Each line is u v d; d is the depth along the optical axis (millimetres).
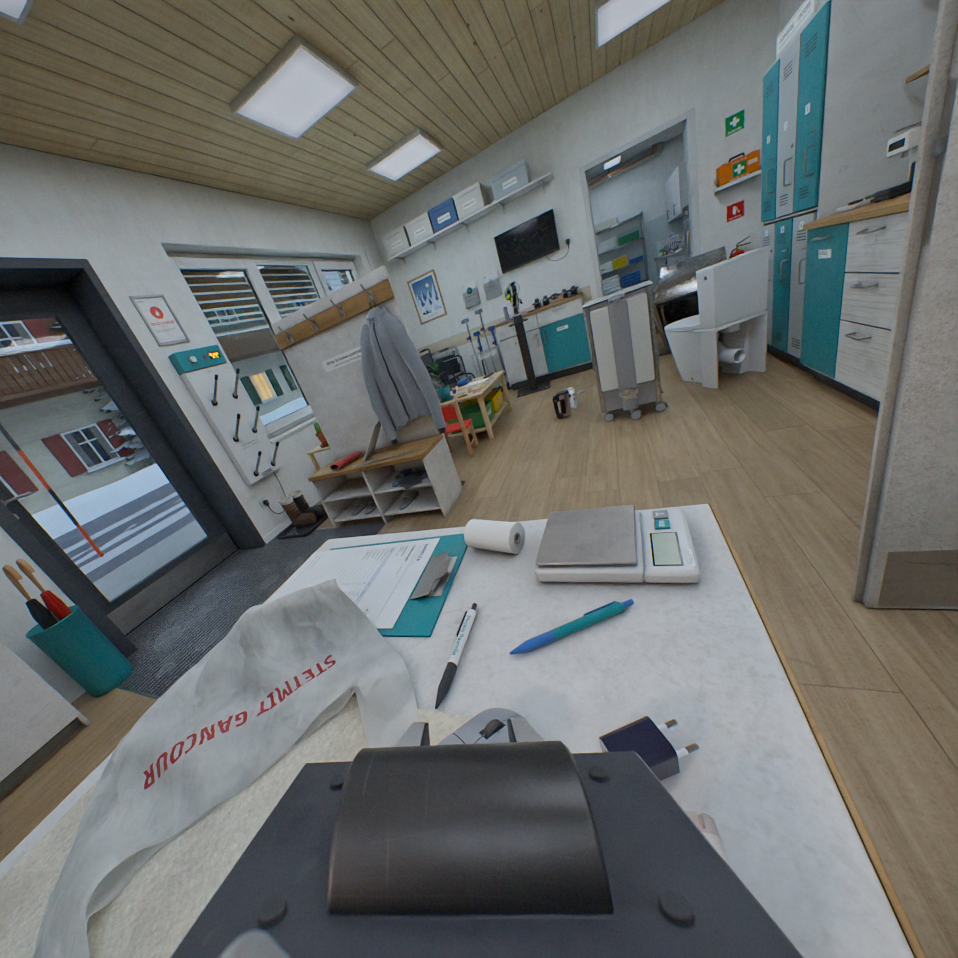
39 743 1595
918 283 706
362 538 774
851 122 1873
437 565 568
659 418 2644
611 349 2575
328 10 1967
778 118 2303
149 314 2549
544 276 4745
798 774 235
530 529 587
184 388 2698
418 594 524
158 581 2655
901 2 1666
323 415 2806
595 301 2701
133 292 2482
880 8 1691
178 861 314
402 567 611
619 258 7818
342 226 4611
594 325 2543
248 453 3003
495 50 2757
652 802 105
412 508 2530
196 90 2137
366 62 2407
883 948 173
